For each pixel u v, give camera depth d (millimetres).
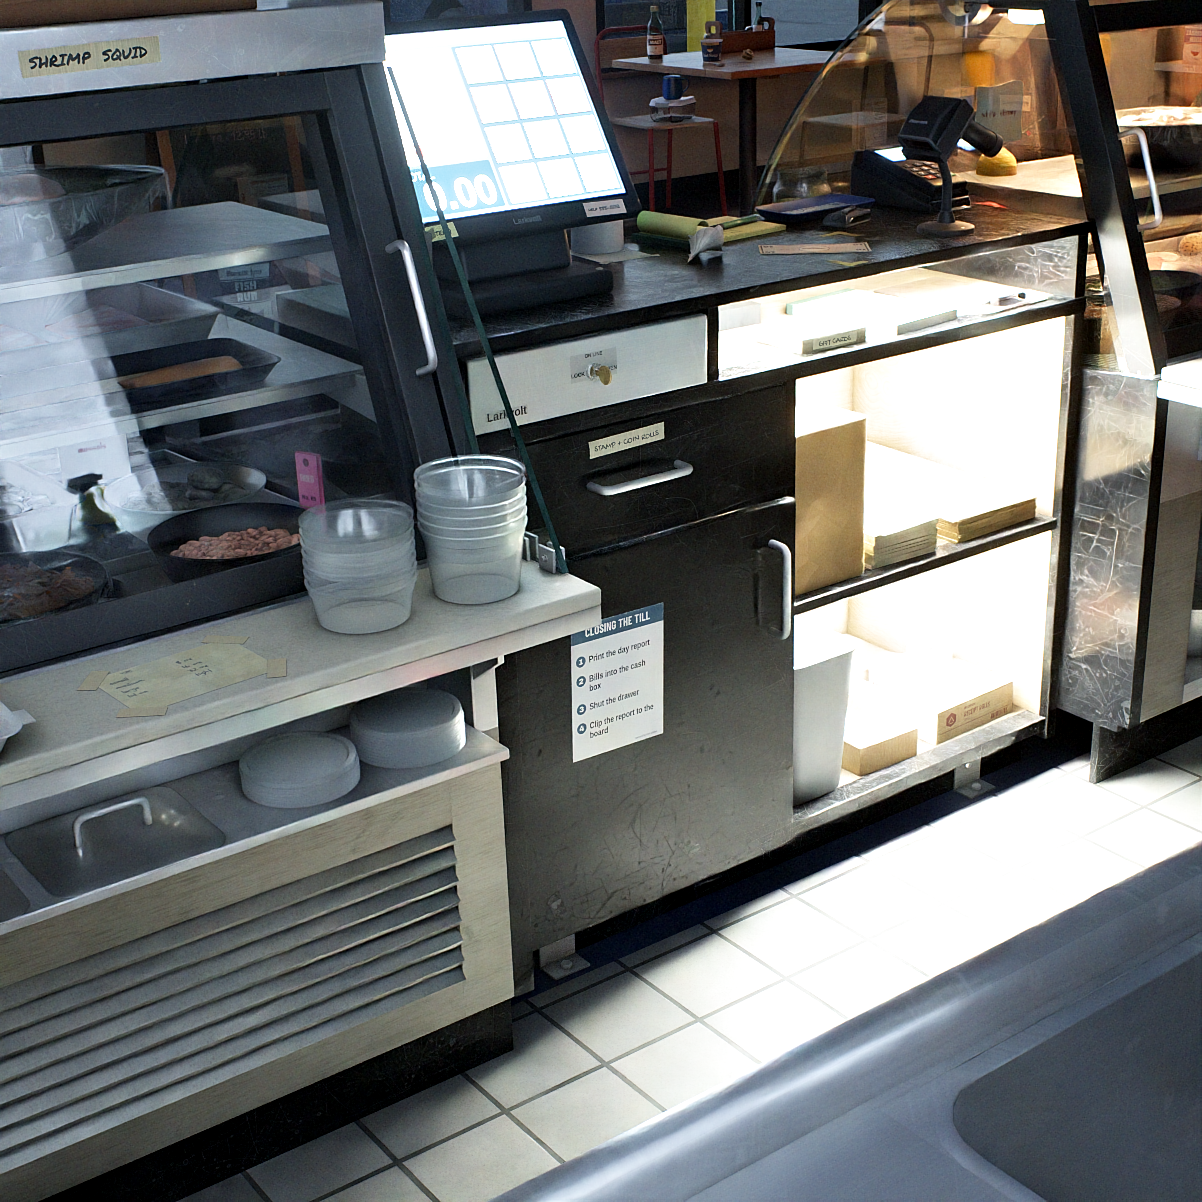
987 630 3034
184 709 1635
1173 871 934
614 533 2300
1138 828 2820
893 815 2887
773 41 7641
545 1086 2261
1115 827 2825
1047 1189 884
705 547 2376
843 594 2597
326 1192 2087
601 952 2544
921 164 2831
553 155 2264
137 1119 1937
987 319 2601
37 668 1784
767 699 2531
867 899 2651
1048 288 2744
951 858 2753
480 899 2151
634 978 2479
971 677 3045
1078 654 2917
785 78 8802
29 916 1602
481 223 2188
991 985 850
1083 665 2914
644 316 2222
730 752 2517
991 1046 839
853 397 3160
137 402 1989
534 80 2283
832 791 2759
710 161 8673
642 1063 2299
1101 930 893
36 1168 1887
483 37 2260
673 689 2416
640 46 7927
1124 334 2686
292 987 2013
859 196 2846
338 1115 2188
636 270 2431
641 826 2455
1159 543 2776
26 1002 1815
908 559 2697
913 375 3026
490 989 2203
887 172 2836
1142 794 2923
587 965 2509
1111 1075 889
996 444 2912
